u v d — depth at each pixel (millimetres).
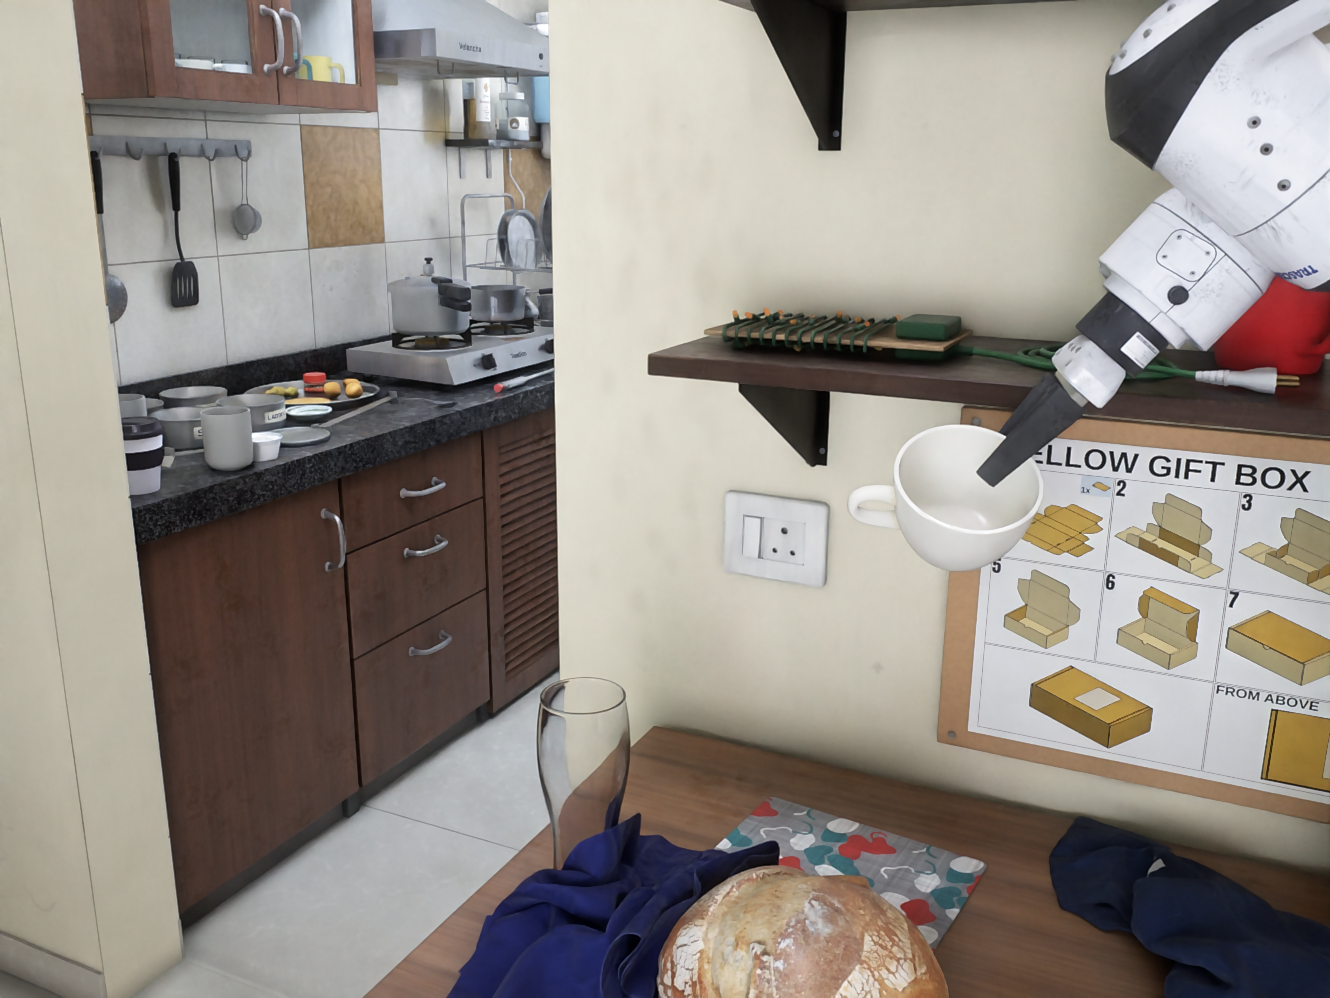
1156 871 1009
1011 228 1037
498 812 2534
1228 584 1017
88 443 1760
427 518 2599
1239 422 776
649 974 864
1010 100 1013
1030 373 874
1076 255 1019
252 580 2138
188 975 2016
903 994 785
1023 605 1099
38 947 1965
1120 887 997
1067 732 1109
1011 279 1047
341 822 2490
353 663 2430
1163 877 965
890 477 1138
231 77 2258
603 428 1263
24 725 1839
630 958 854
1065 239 1020
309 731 2328
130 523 1847
